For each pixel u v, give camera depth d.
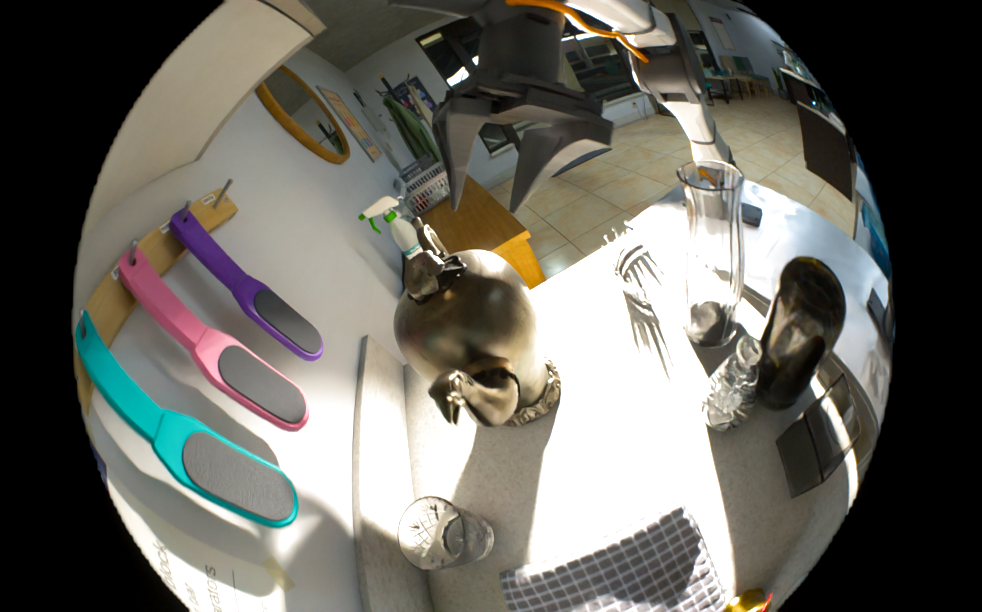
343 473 0.284
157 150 0.099
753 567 0.095
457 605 0.217
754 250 0.354
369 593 0.177
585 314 0.414
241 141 0.331
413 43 2.173
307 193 0.526
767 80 1.864
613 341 0.362
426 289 0.227
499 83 0.118
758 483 0.155
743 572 0.100
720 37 1.838
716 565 0.120
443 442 0.390
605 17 0.152
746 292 0.346
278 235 0.379
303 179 0.530
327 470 0.265
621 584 0.136
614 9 0.131
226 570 0.083
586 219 2.150
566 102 0.126
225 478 0.119
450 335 0.225
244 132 0.343
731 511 0.158
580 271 0.477
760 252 0.344
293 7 0.090
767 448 0.169
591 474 0.269
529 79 0.114
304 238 0.452
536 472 0.301
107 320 0.064
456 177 0.191
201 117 0.141
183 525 0.076
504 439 0.350
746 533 0.130
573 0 0.130
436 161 1.862
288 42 0.152
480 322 0.225
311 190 0.549
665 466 0.231
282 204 0.418
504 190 3.362
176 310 0.135
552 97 0.123
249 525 0.138
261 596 0.092
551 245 2.145
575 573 0.156
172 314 0.130
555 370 0.366
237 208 0.281
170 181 0.163
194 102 0.104
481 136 3.206
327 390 0.342
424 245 0.309
